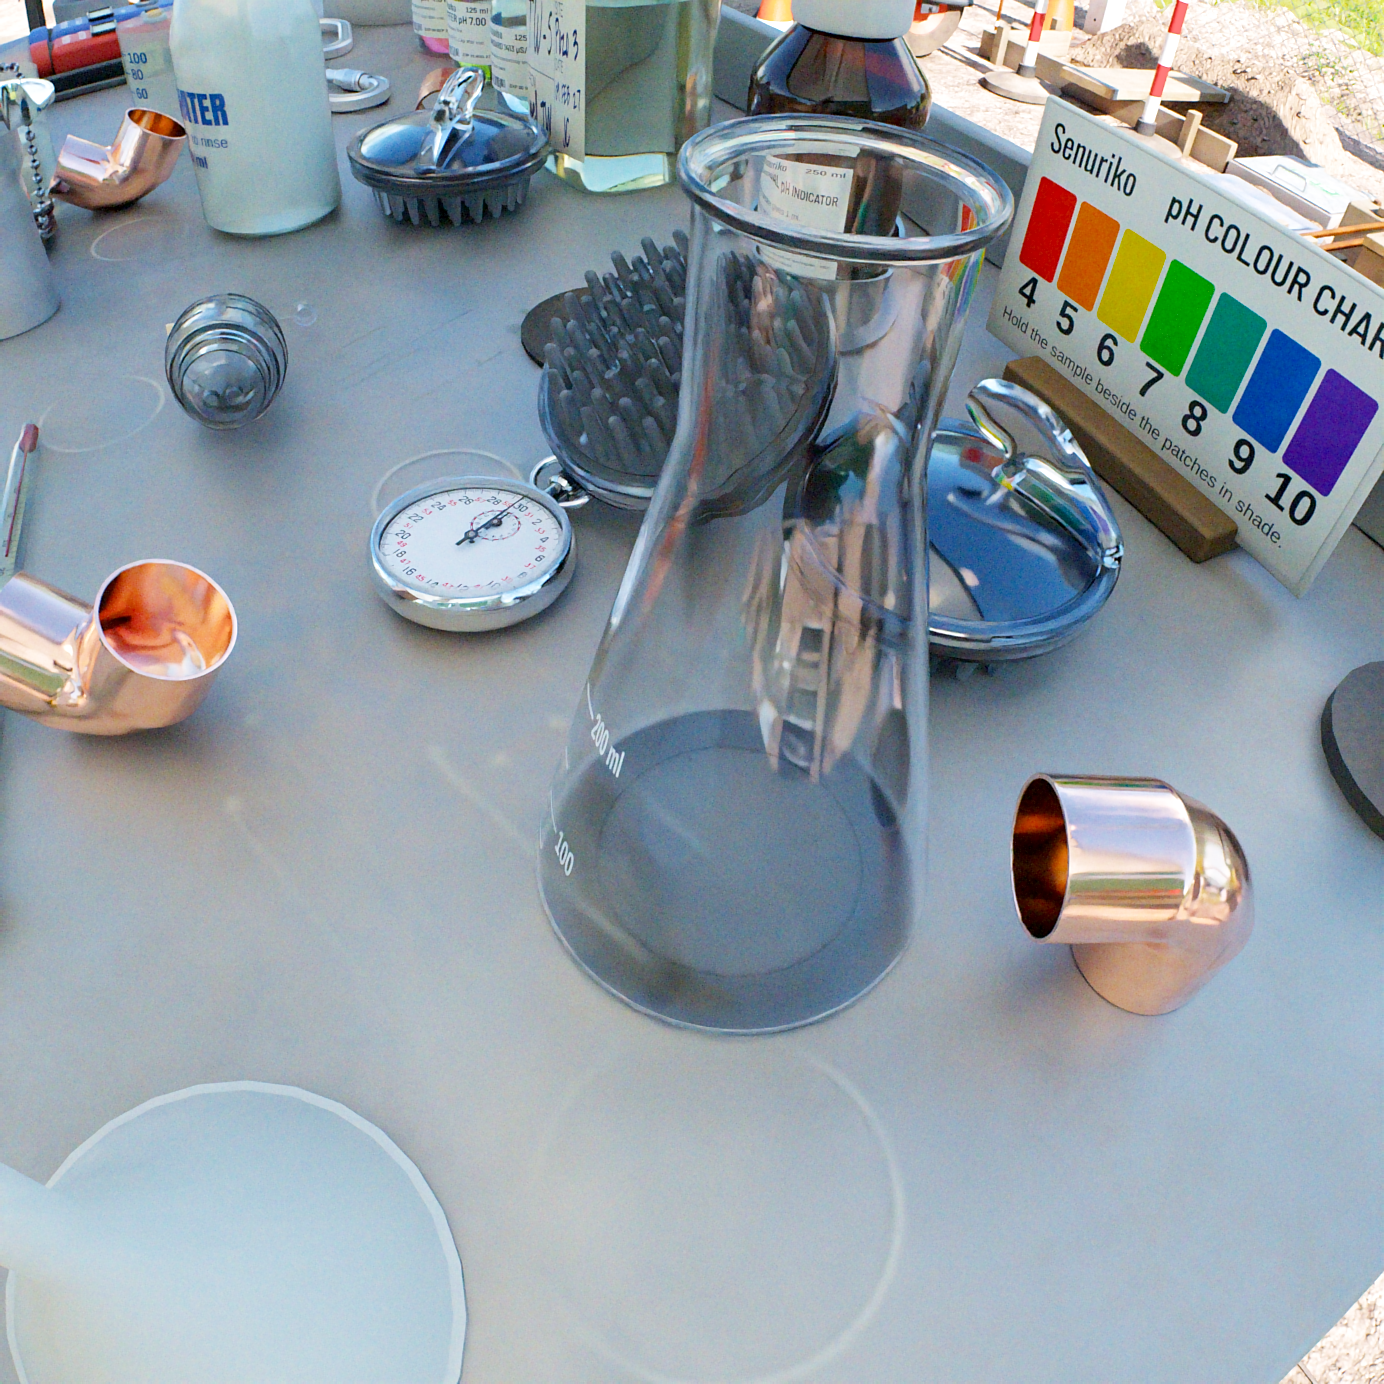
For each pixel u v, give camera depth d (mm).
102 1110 167
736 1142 174
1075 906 161
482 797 220
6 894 193
